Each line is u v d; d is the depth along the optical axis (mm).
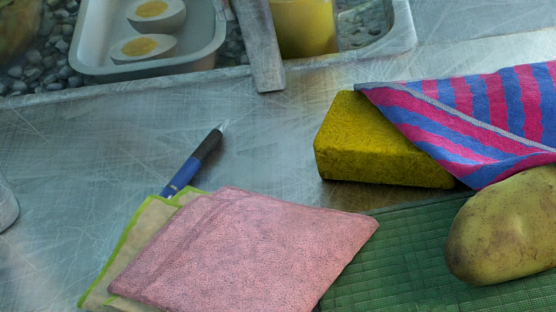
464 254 480
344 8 808
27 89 750
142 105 663
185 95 668
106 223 574
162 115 653
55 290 535
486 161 551
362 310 505
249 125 637
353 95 602
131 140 634
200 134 634
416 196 573
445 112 565
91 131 644
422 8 733
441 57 682
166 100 665
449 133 558
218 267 513
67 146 634
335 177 585
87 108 665
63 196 596
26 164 622
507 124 571
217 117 646
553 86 582
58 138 641
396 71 672
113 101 669
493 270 483
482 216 485
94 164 617
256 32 626
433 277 519
